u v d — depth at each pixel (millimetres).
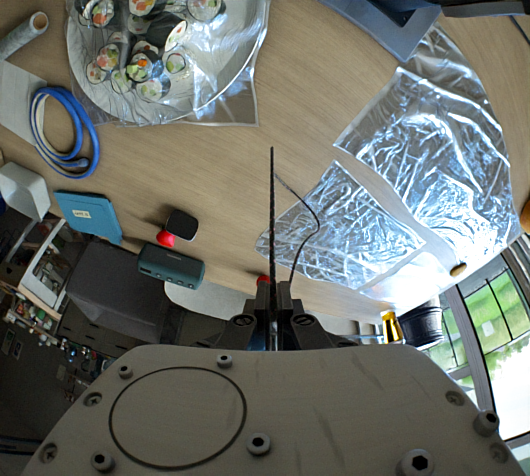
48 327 1973
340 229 438
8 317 1257
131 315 1076
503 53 116
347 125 277
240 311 716
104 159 309
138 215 415
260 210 404
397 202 378
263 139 301
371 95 238
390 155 306
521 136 209
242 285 614
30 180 315
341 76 224
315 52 203
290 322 84
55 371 2032
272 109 266
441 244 471
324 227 434
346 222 422
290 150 313
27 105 187
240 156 322
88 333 2216
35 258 879
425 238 454
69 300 2686
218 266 545
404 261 525
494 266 1985
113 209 399
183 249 497
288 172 343
